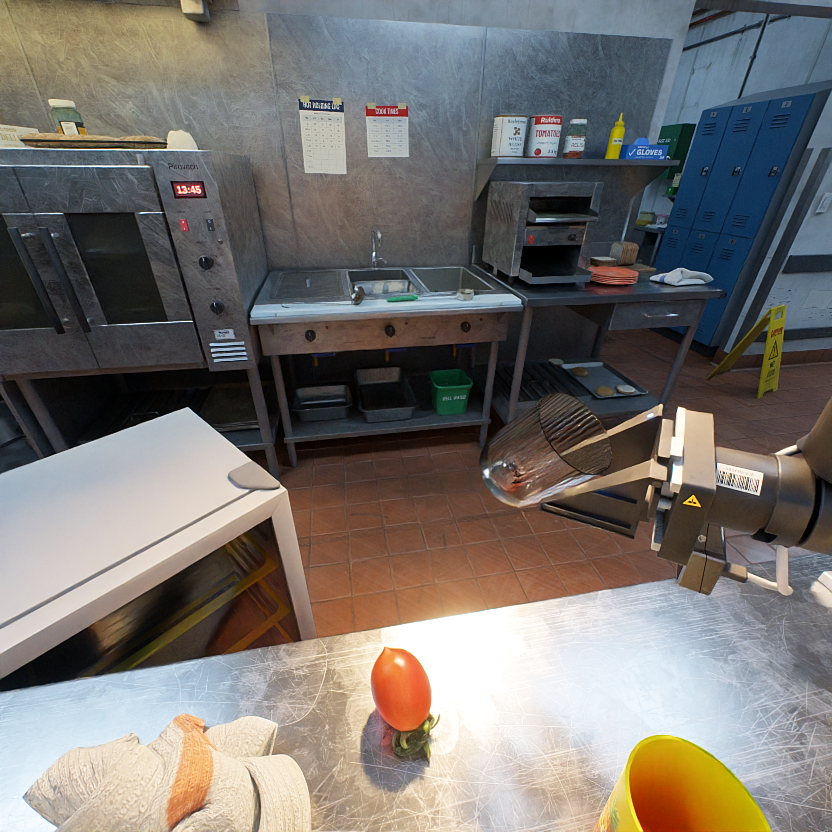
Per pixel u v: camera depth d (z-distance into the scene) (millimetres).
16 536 656
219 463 821
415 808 339
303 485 2035
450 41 1874
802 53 2953
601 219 2427
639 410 2209
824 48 2823
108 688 416
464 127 2060
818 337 3200
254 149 1953
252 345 1625
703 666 437
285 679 424
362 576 1583
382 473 2119
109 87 1751
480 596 1512
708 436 290
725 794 266
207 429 928
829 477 234
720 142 3146
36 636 523
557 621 480
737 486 264
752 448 2331
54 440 1747
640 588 519
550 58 1975
